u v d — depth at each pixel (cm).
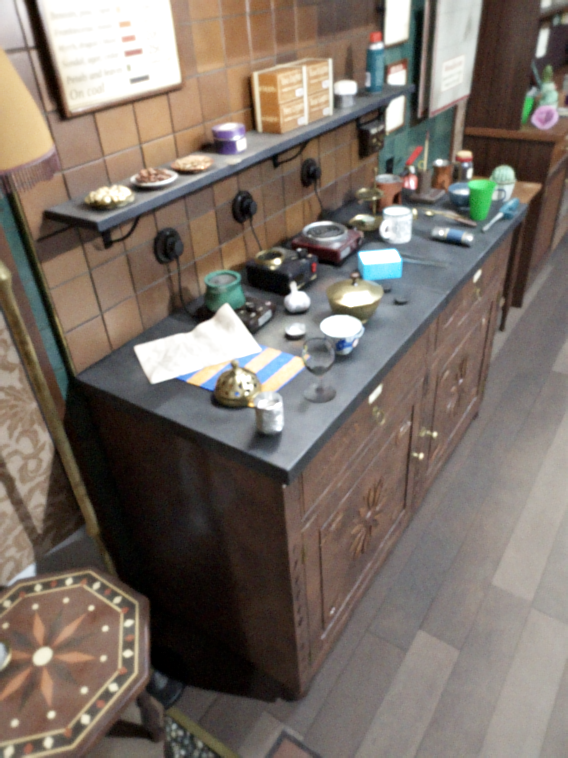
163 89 119.5
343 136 187.6
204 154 131.6
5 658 107.3
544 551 187.1
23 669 106.9
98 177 114.3
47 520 131.7
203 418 109.7
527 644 162.4
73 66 102.4
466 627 167.6
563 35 384.8
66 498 134.6
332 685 156.4
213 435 105.5
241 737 147.1
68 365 122.4
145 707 122.9
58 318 116.1
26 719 99.6
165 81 120.2
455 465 220.8
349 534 143.9
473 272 158.9
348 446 125.0
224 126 130.6
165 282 138.6
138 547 158.2
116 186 115.5
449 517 200.6
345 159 192.9
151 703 126.0
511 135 271.1
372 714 149.8
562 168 298.7
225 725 149.7
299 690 146.8
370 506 150.4
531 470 216.4
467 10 223.0
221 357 125.0
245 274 160.2
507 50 255.8
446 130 264.9
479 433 234.7
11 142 72.4
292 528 112.7
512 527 195.6
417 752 142.1
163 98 122.2
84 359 124.4
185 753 145.7
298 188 174.3
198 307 138.5
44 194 105.6
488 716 147.8
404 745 143.5
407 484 176.4
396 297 141.7
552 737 143.0
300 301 138.1
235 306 135.7
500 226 177.4
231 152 129.9
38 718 99.6
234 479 111.9
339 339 120.1
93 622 113.8
